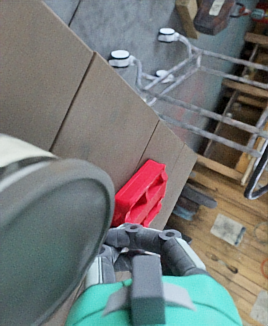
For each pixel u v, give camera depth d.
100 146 0.225
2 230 0.084
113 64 1.396
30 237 0.097
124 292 0.125
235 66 4.041
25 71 0.135
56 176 0.093
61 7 1.049
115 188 0.286
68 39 0.149
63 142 0.182
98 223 0.143
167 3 1.691
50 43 0.140
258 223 3.738
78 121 0.187
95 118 0.202
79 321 0.126
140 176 0.307
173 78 1.923
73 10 1.103
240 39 3.622
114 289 0.135
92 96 0.188
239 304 3.731
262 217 3.783
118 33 1.407
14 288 0.102
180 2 1.747
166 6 1.696
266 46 4.012
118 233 0.216
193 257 0.168
